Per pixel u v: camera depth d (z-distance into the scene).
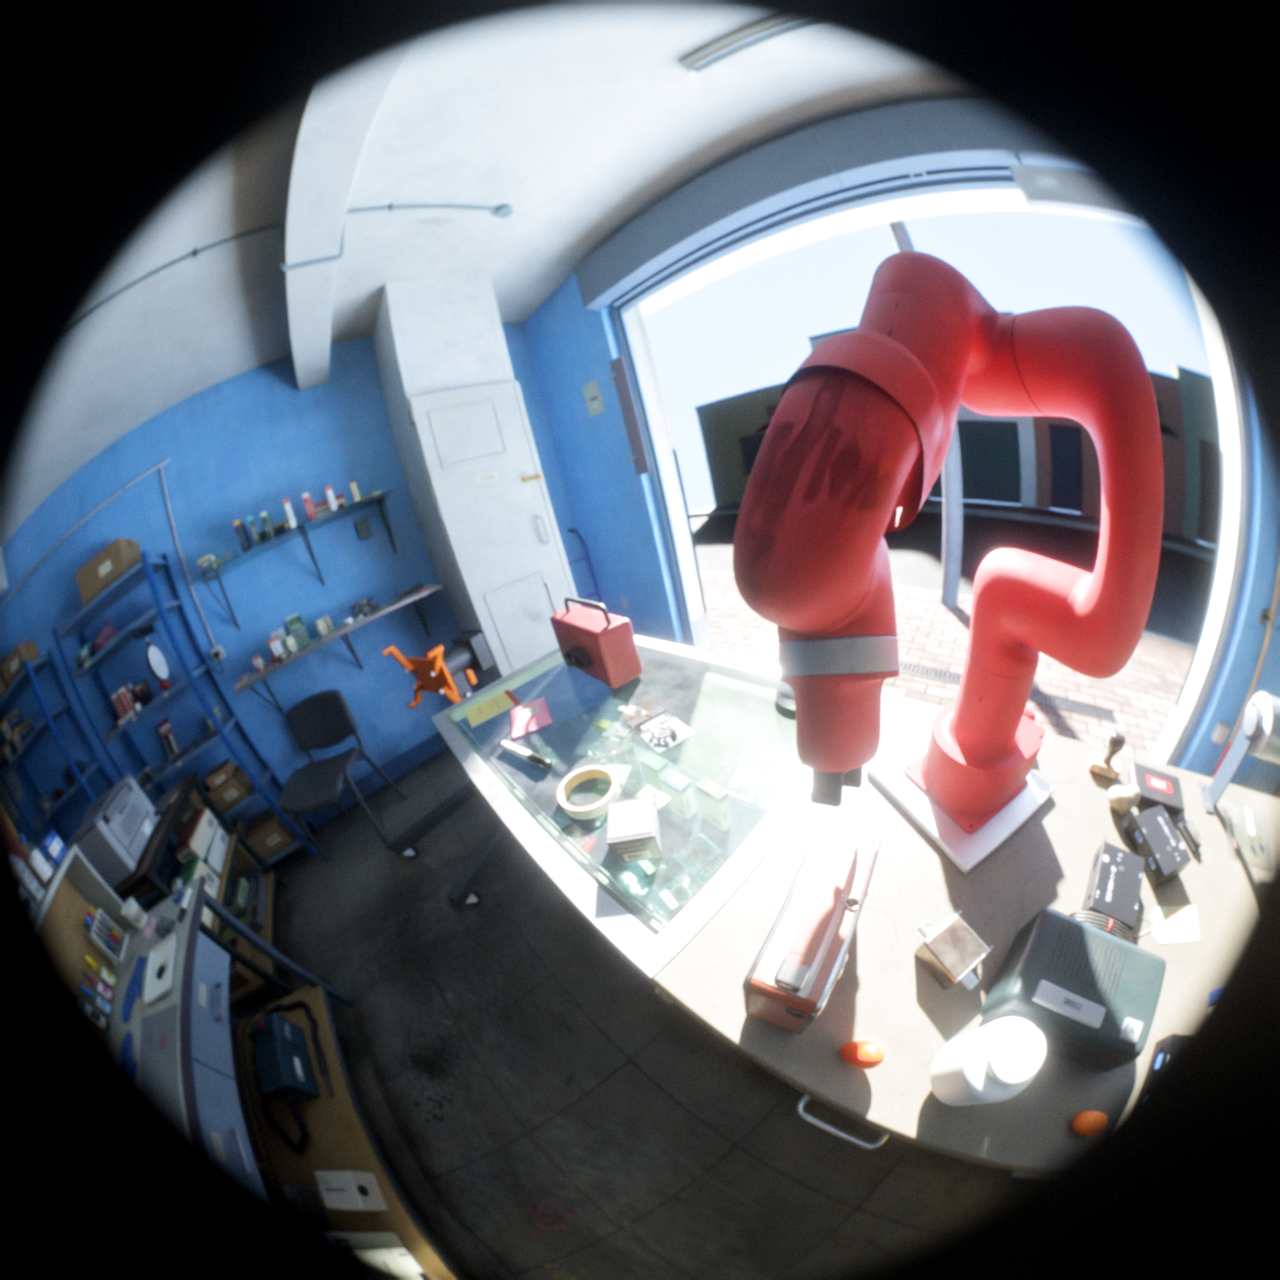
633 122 0.415
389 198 0.486
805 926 0.184
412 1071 0.604
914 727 0.467
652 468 2.073
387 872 1.452
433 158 0.379
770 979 0.171
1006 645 0.243
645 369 1.914
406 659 1.449
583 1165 0.378
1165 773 0.166
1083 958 0.094
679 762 1.848
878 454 0.126
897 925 0.249
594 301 1.472
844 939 0.177
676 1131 0.468
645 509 2.191
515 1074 0.648
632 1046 0.728
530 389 2.260
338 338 1.258
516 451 1.769
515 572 1.932
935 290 0.110
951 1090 0.080
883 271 0.128
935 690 1.783
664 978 0.269
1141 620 0.108
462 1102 0.535
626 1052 0.712
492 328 1.486
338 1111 0.307
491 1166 0.342
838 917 0.192
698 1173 0.338
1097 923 0.110
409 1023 0.775
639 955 0.295
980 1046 0.087
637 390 1.886
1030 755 0.262
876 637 0.181
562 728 1.104
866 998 0.201
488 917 1.211
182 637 1.098
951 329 0.118
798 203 0.714
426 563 2.109
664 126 0.443
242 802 1.250
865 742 0.189
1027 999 0.101
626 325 1.741
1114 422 0.073
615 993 0.897
